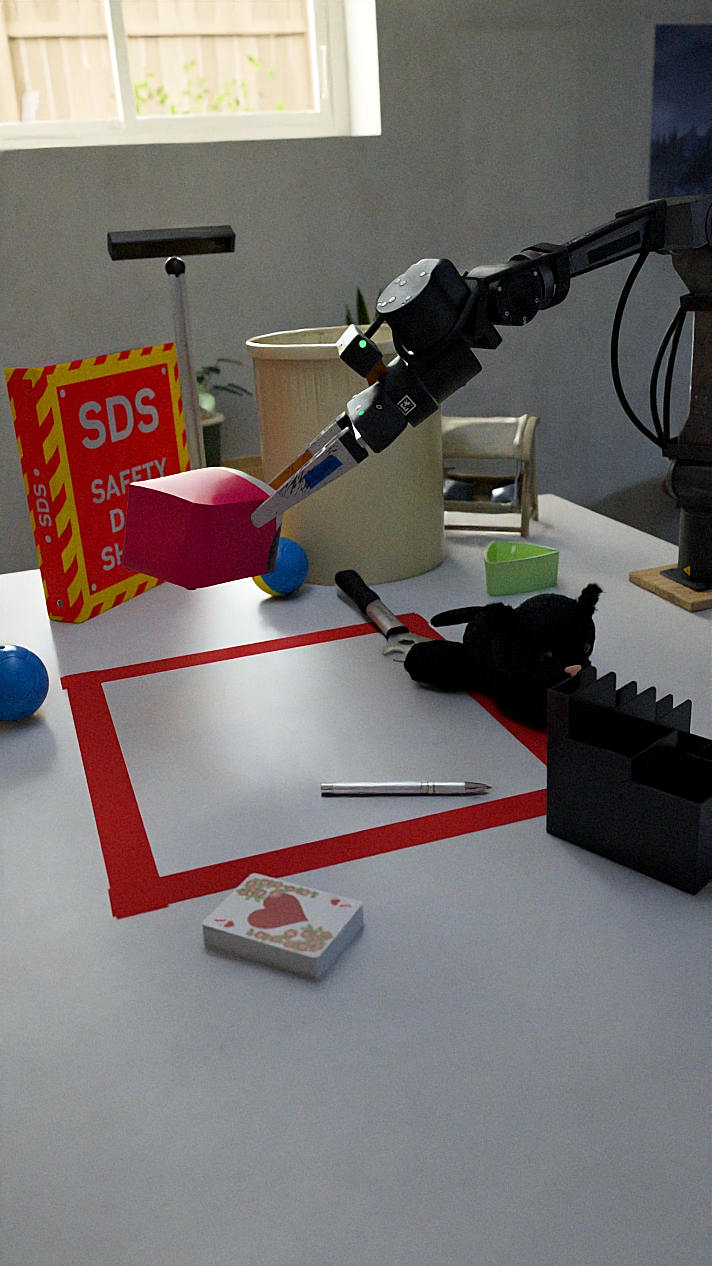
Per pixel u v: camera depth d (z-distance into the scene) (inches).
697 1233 18.45
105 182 98.73
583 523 61.78
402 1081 22.17
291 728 38.44
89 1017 24.62
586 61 109.11
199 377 104.41
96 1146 21.07
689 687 39.61
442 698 40.06
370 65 104.45
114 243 53.27
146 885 29.54
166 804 33.78
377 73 103.09
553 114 109.86
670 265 119.77
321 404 50.28
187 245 54.90
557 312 117.34
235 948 26.38
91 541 50.59
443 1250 18.45
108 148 97.86
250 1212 19.41
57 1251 18.91
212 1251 18.71
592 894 27.88
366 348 35.63
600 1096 21.46
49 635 49.41
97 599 51.46
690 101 114.01
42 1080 22.84
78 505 49.51
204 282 104.48
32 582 57.57
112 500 51.57
